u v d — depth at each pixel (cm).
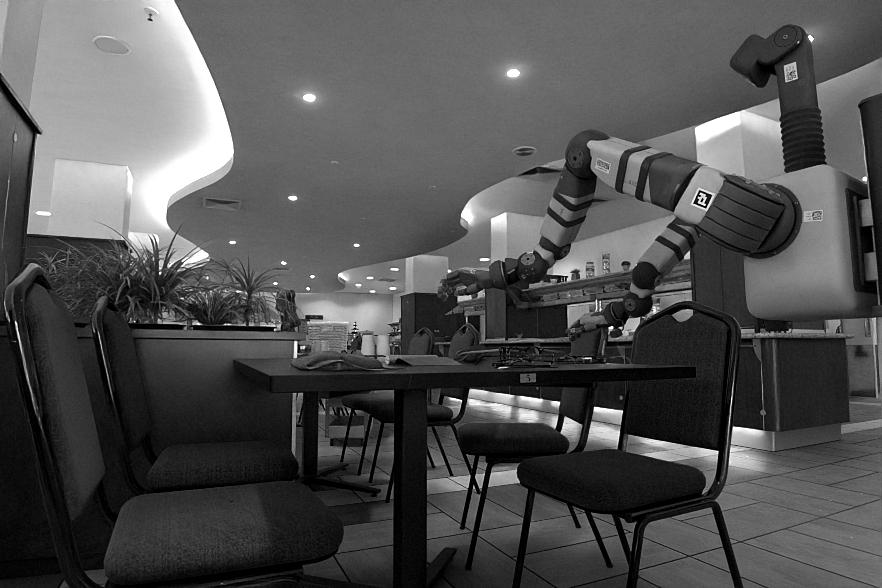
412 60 317.7
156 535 84.5
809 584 161.2
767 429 373.6
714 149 437.4
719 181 75.0
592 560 187.9
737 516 233.0
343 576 174.9
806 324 417.3
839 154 509.7
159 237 918.4
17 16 223.1
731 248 75.3
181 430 186.4
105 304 141.9
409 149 463.5
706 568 177.8
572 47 302.1
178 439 185.7
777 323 373.1
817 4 253.9
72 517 77.0
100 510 106.5
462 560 189.3
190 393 188.9
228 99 365.6
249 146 453.6
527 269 108.6
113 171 546.3
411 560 145.2
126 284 185.2
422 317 1051.7
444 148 461.1
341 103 374.5
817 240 74.2
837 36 280.4
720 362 144.5
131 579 78.3
